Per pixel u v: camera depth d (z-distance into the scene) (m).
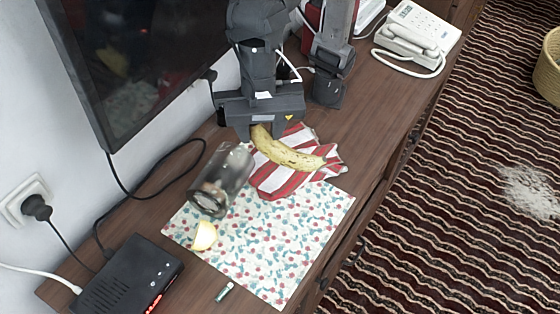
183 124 1.119
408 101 1.212
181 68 0.810
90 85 0.645
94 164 0.906
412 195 1.663
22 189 0.770
